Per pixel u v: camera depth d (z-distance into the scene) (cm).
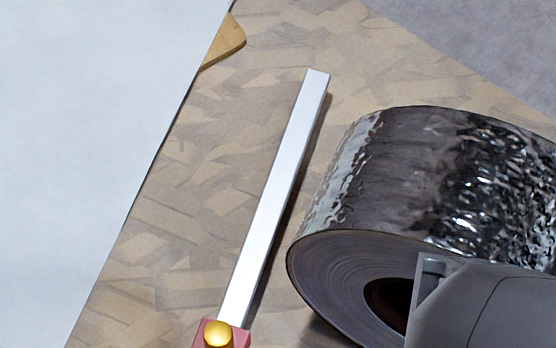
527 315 29.6
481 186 49.6
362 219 50.4
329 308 58.1
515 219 49.2
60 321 61.8
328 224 51.5
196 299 62.3
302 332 61.5
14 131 65.8
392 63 68.0
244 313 60.2
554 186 50.1
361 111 66.8
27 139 65.6
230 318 60.1
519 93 162.6
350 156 53.5
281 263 63.1
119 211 64.2
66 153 65.3
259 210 62.5
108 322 61.9
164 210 64.4
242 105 67.0
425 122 51.8
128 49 68.0
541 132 66.1
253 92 67.4
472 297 31.1
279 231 63.9
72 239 63.7
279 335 61.5
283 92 67.3
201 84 67.6
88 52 67.9
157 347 61.3
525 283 30.6
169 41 68.3
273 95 67.3
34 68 67.4
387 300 56.6
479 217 49.1
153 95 66.7
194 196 64.8
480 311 30.7
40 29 68.5
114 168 65.0
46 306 62.2
